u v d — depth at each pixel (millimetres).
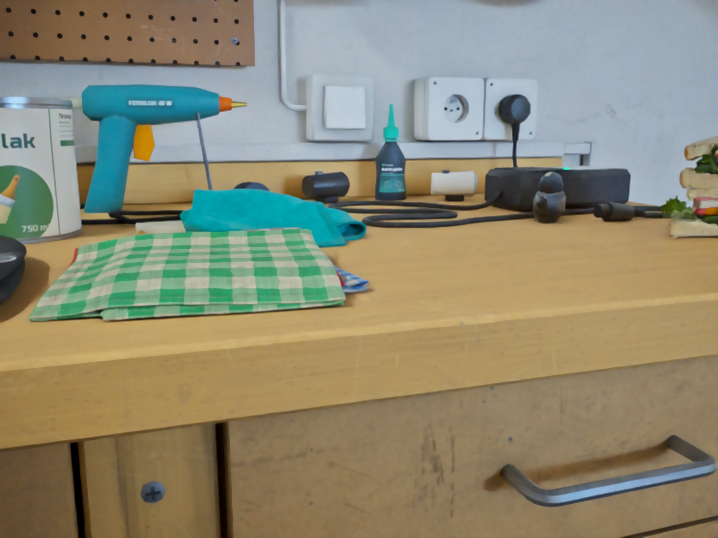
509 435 429
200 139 827
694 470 430
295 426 380
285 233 491
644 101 1107
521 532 447
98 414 304
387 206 853
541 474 443
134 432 313
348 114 907
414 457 409
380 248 560
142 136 785
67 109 601
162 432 367
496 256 527
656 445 471
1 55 783
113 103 761
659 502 482
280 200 631
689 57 1119
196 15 842
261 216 610
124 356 304
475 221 705
